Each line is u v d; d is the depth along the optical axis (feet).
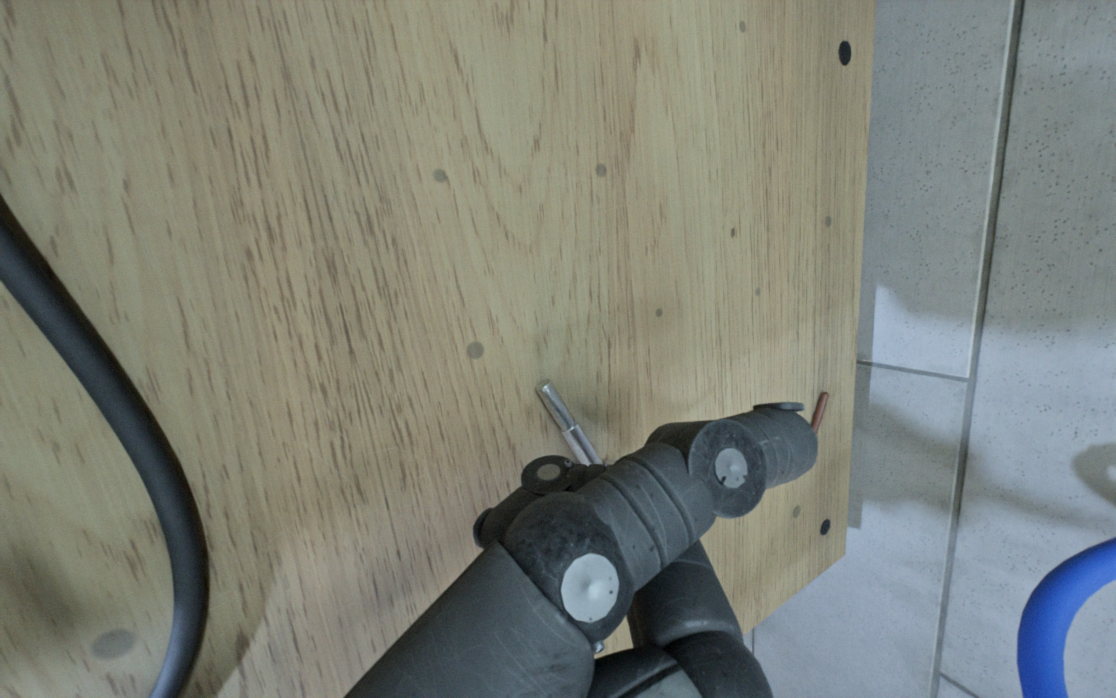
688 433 0.323
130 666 0.454
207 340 0.446
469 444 0.613
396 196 0.516
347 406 0.524
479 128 0.553
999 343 0.995
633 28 0.646
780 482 0.345
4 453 0.385
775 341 0.945
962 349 1.057
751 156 0.817
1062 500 0.954
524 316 0.626
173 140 0.410
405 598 0.599
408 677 0.223
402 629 0.604
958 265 1.030
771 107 0.825
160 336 0.427
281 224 0.463
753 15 0.765
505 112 0.567
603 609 0.251
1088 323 0.868
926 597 1.248
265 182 0.450
